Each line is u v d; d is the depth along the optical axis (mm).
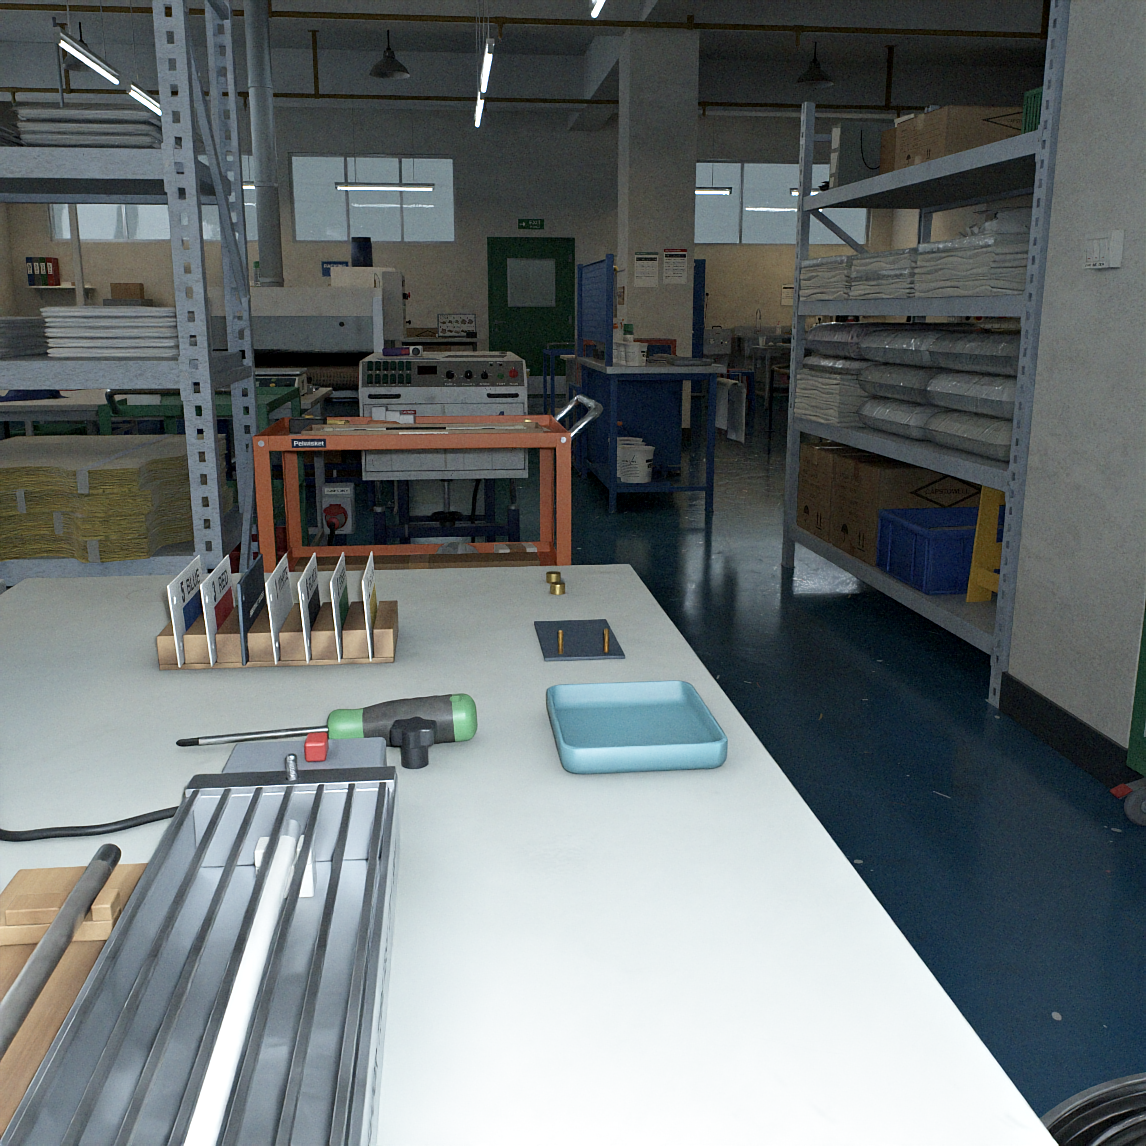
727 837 642
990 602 3798
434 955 524
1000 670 3350
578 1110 423
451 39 12512
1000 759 2982
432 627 1070
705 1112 422
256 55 7095
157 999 484
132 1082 432
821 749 3050
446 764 746
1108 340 2772
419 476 4094
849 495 4526
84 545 2447
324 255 15144
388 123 14857
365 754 658
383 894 490
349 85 13093
